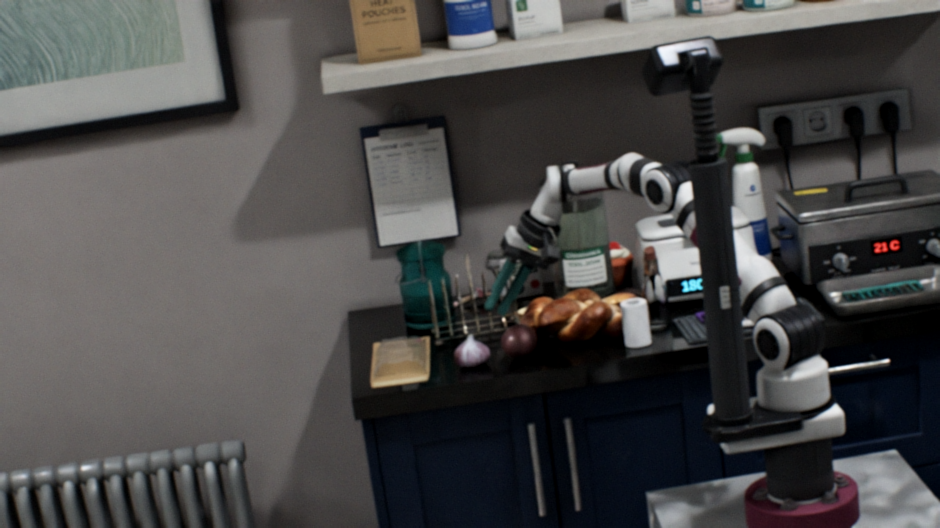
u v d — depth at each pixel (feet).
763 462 10.324
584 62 11.311
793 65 11.415
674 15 10.931
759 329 8.569
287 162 11.333
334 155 11.344
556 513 10.306
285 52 11.154
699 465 10.297
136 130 11.207
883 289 10.446
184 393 11.672
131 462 11.381
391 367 10.378
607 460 10.269
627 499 10.342
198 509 11.414
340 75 10.487
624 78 11.357
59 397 11.616
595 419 10.199
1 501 11.313
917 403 10.330
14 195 11.252
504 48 10.604
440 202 11.395
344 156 11.351
